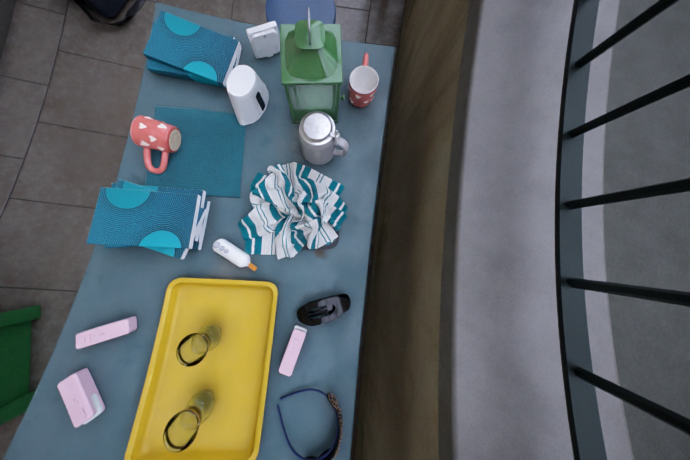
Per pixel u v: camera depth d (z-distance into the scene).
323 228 0.694
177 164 0.721
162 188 0.666
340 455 0.625
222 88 0.761
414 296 0.725
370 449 1.013
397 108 1.343
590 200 0.396
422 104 0.918
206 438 0.623
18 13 1.590
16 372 1.280
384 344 0.967
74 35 1.583
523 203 0.509
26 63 1.550
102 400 0.635
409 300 0.760
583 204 0.406
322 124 0.607
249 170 0.725
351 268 0.689
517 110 0.539
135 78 1.557
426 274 0.662
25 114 1.507
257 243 0.692
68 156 1.478
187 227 0.622
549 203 0.510
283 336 0.659
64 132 1.498
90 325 0.658
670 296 0.312
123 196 0.630
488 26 0.566
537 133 0.532
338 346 0.658
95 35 1.588
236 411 0.631
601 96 0.544
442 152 0.674
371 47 0.792
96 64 1.562
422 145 0.843
